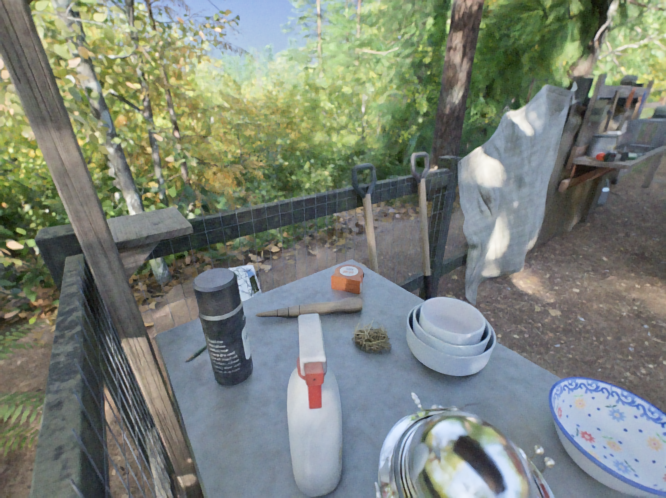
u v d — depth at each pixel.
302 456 0.327
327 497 0.363
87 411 0.338
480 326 0.532
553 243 2.965
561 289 2.246
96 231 0.505
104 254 0.524
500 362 0.546
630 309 2.024
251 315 0.676
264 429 0.439
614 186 4.854
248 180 8.308
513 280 2.367
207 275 0.450
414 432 0.326
